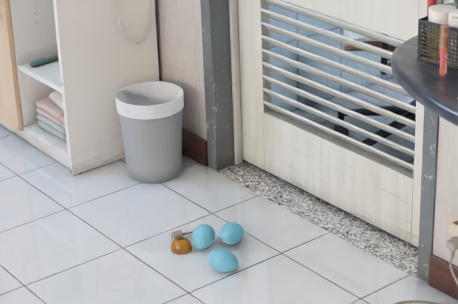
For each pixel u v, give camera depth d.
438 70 2.074
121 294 2.769
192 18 3.281
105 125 3.419
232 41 3.262
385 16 2.752
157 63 3.468
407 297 2.700
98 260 2.929
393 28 2.741
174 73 3.445
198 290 2.773
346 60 3.882
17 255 2.968
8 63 3.513
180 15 3.327
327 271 2.831
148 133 3.256
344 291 2.740
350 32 3.161
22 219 3.157
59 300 2.753
